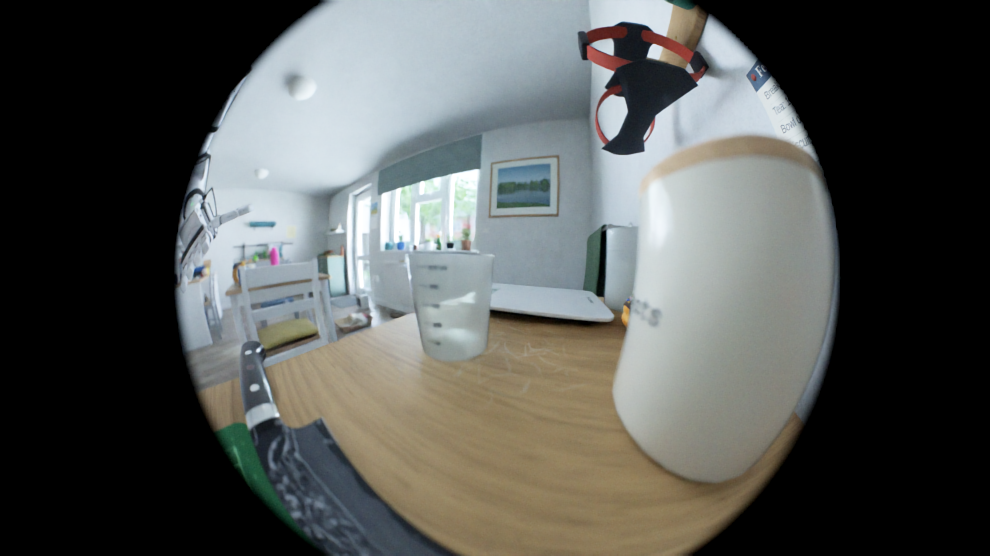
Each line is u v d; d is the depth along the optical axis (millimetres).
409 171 1970
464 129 1598
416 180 1961
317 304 634
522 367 130
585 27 403
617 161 623
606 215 890
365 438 54
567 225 1516
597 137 993
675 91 104
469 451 61
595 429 71
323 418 54
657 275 63
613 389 91
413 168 1942
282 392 53
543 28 469
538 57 710
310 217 2721
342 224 2877
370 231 2496
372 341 146
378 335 160
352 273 2995
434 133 1623
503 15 389
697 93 105
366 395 82
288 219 2226
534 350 156
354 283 3050
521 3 298
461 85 983
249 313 298
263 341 390
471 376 117
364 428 60
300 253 2614
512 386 108
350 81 635
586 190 1417
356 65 515
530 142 1516
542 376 119
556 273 1603
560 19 383
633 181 473
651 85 114
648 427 52
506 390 104
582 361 136
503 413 86
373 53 478
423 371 116
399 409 79
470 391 102
